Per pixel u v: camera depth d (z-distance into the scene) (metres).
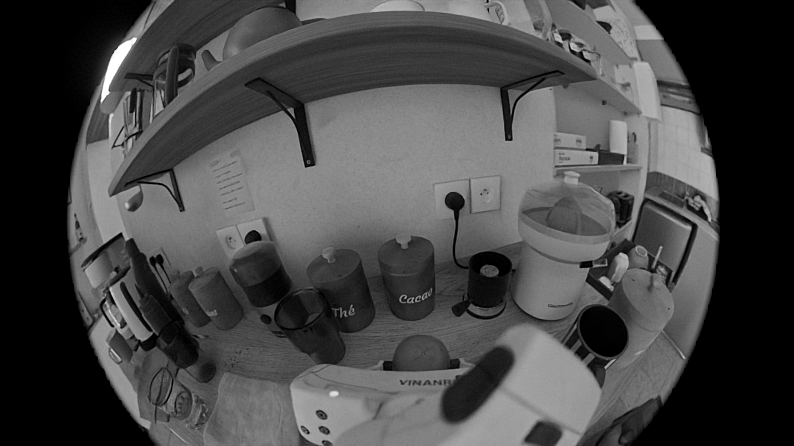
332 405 0.076
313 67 0.166
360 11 0.229
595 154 0.406
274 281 0.262
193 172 0.295
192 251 0.366
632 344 0.071
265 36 0.121
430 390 0.085
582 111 0.510
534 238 0.217
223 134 0.272
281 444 0.096
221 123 0.214
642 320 0.066
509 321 0.262
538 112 0.345
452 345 0.250
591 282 0.390
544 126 0.360
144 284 0.169
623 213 0.572
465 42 0.143
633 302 0.089
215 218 0.348
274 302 0.260
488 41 0.134
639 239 0.597
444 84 0.312
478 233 0.448
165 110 0.092
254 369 0.214
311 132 0.320
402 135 0.344
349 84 0.255
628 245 0.427
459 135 0.355
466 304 0.270
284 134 0.313
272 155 0.324
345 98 0.305
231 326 0.296
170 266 0.369
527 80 0.234
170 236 0.335
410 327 0.299
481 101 0.330
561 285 0.202
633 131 0.459
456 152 0.368
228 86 0.125
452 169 0.381
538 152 0.385
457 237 0.444
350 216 0.393
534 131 0.364
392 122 0.333
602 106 0.497
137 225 0.283
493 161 0.383
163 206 0.299
